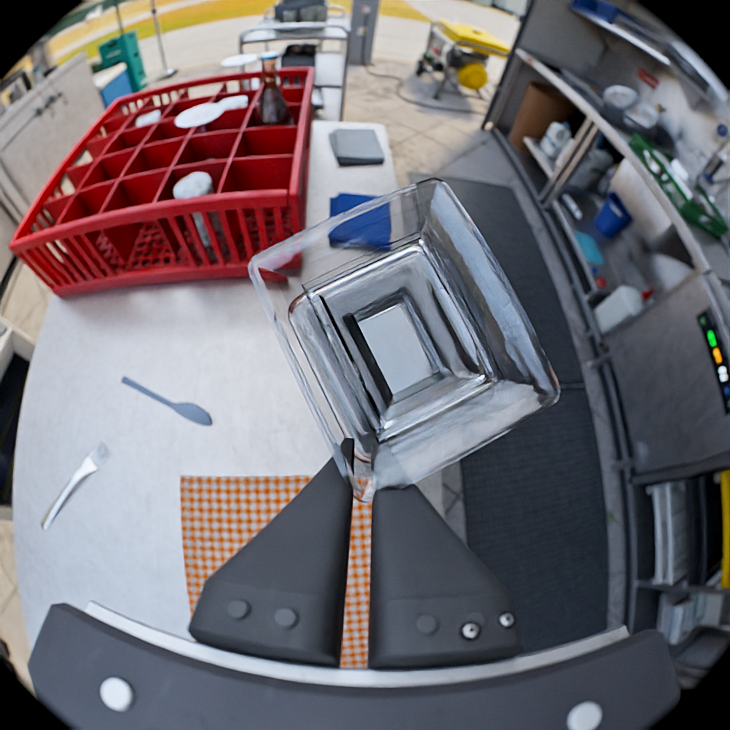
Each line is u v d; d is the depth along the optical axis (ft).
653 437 3.469
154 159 1.428
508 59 5.418
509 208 6.291
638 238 5.578
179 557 1.123
